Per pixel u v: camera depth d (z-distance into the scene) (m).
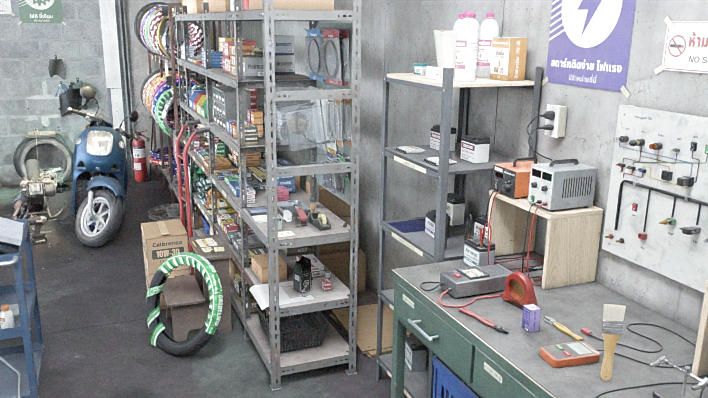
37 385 2.976
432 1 3.343
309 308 3.196
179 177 4.318
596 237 2.348
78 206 5.464
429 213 2.879
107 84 7.277
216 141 5.071
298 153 5.729
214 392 3.201
